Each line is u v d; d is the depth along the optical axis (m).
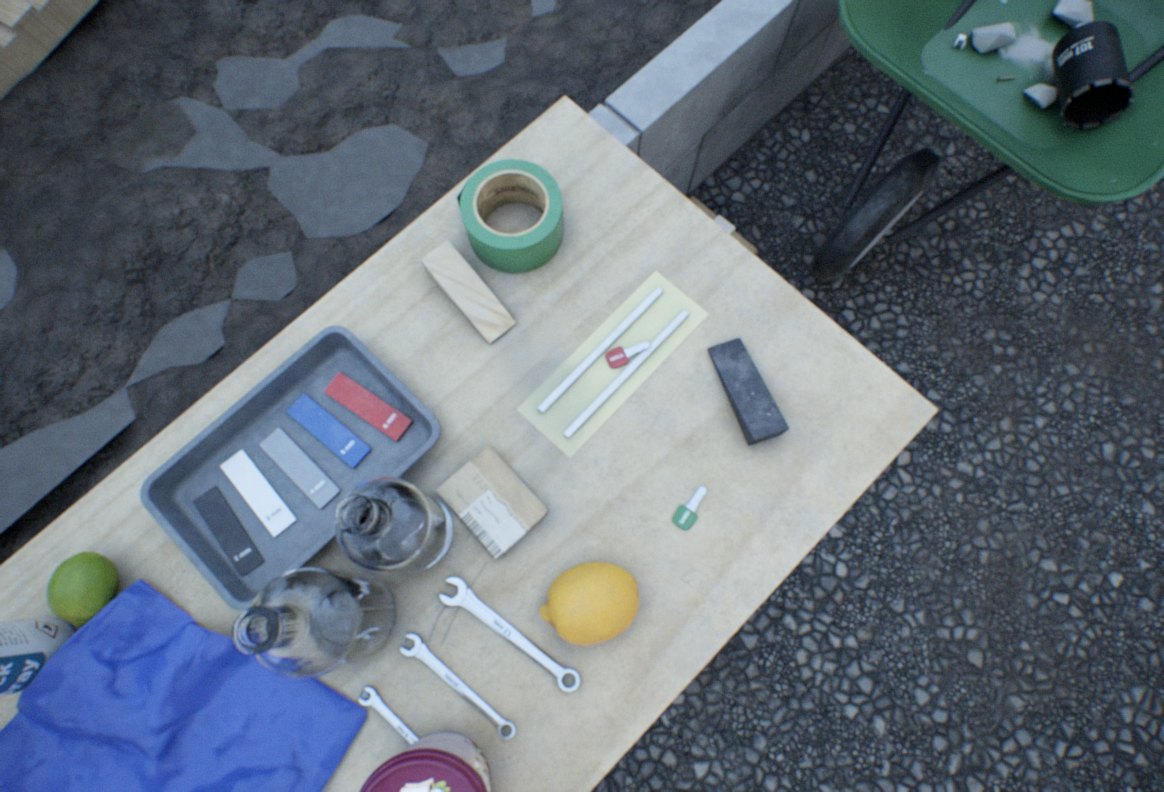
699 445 0.721
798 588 1.441
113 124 2.089
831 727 1.374
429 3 2.228
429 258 0.745
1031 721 1.376
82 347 1.902
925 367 1.567
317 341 0.714
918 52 1.374
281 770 0.626
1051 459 1.517
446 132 2.116
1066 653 1.409
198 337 1.952
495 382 0.739
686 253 0.778
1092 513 1.482
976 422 1.536
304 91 2.120
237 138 2.092
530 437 0.724
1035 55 1.379
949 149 1.714
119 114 2.093
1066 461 1.514
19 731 0.640
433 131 2.128
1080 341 1.585
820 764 1.357
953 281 1.621
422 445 0.686
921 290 1.614
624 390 0.736
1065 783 1.347
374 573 0.688
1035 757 1.358
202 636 0.643
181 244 1.935
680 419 0.729
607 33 2.136
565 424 0.727
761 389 0.717
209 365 1.923
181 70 2.120
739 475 0.713
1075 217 1.663
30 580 0.686
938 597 1.442
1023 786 1.347
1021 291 1.615
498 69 2.203
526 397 0.735
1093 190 1.050
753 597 0.682
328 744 0.638
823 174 1.697
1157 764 1.359
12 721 0.641
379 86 2.109
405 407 0.724
